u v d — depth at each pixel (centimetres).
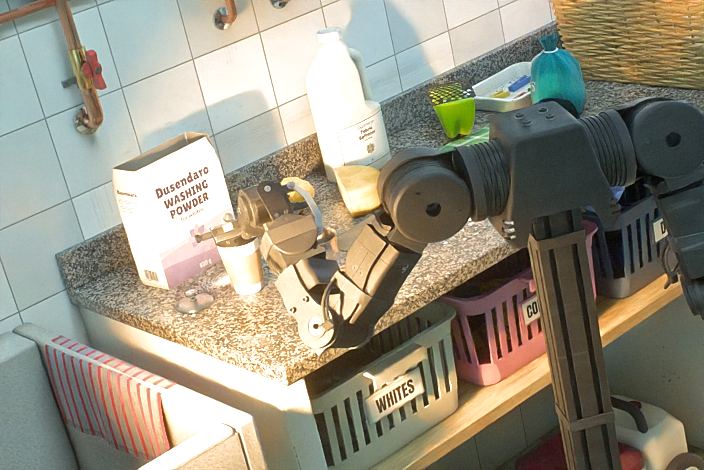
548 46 266.5
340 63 256.4
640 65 280.2
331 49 256.2
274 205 192.7
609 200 180.1
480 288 276.9
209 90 254.9
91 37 237.4
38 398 233.1
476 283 284.5
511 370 249.0
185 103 252.1
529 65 298.1
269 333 213.2
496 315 242.7
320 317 184.3
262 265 236.7
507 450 328.0
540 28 307.4
